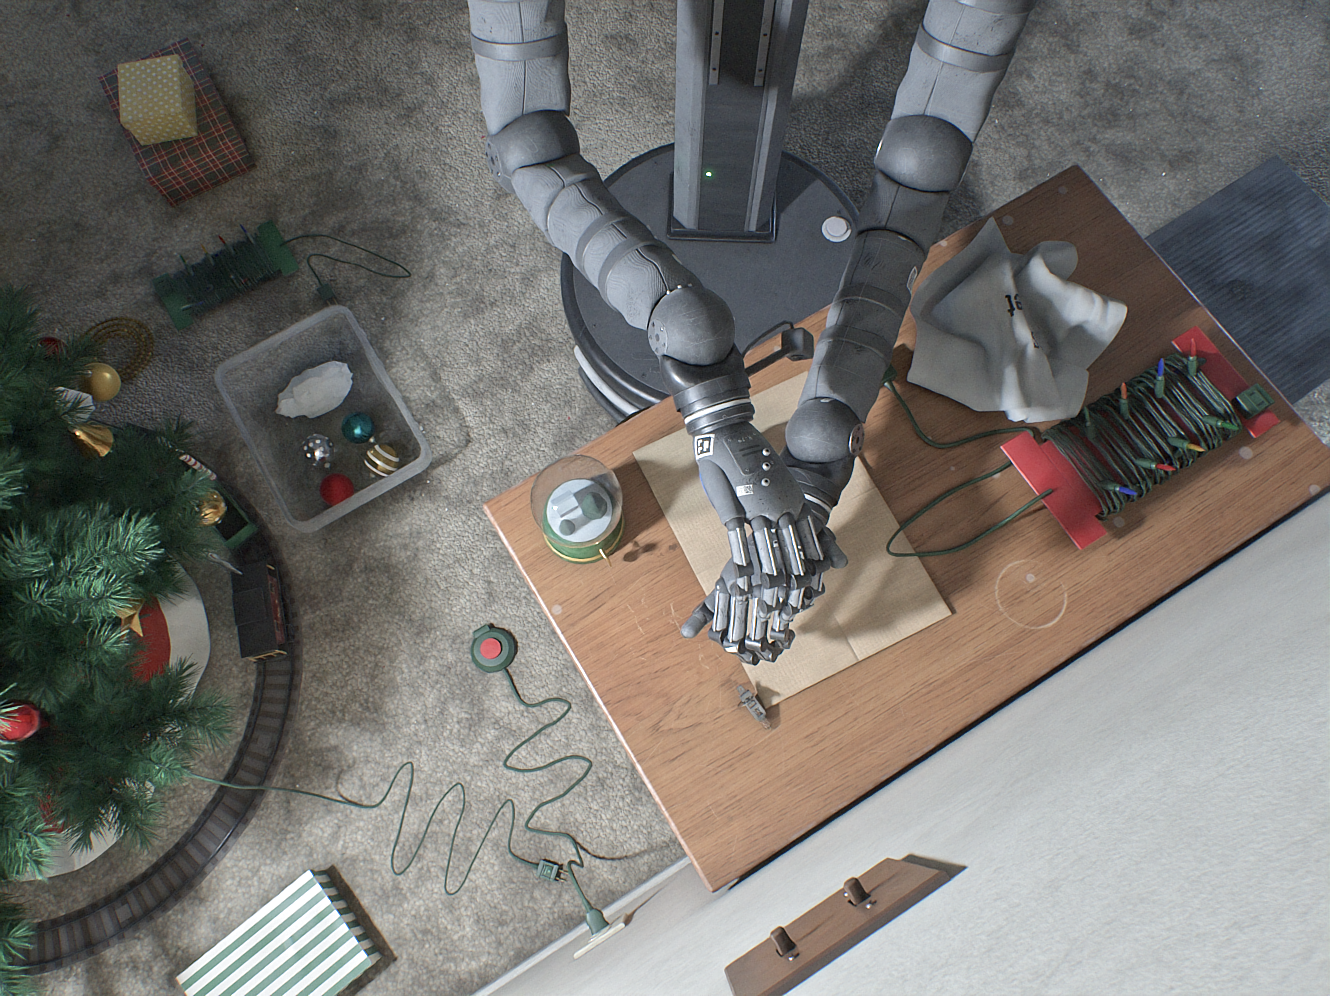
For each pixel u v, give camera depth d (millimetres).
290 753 1627
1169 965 242
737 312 1563
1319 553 683
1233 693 459
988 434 1006
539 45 866
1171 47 2018
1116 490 929
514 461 1773
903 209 932
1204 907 261
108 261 1910
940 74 878
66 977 1530
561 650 1671
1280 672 443
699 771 915
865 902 482
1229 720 419
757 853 893
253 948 1474
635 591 967
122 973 1531
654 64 2029
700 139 1370
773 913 645
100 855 1583
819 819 901
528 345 1842
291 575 1717
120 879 1572
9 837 1061
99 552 1161
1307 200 1902
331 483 1702
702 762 918
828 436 884
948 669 939
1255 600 660
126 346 1855
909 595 958
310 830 1589
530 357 1834
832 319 930
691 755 920
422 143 1980
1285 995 200
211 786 1613
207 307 1852
